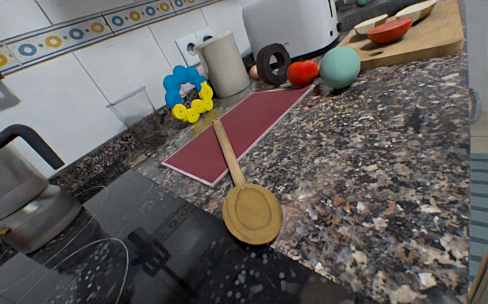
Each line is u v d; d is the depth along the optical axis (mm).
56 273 212
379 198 144
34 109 394
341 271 116
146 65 537
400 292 98
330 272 118
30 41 381
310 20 497
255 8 556
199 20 635
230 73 529
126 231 225
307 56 549
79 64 438
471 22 1087
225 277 135
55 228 279
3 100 363
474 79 1214
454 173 135
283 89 419
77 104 442
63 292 184
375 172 163
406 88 244
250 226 157
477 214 835
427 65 268
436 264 101
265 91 458
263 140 282
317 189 174
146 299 145
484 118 1222
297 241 143
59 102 420
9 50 366
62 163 273
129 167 400
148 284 155
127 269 177
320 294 106
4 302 206
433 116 187
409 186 142
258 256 139
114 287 166
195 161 308
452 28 296
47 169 415
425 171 146
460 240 105
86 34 441
